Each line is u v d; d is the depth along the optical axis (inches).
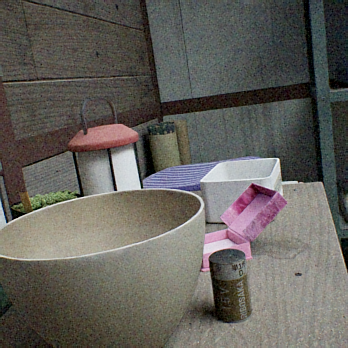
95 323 11.87
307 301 16.27
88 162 23.03
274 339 14.26
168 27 70.11
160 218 17.47
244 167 30.92
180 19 69.33
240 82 69.13
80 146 22.48
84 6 49.08
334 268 18.57
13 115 34.92
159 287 12.11
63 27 44.04
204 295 17.88
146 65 68.38
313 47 48.10
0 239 14.70
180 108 72.56
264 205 21.97
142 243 11.46
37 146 37.58
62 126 42.10
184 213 16.47
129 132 23.37
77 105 45.38
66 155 42.42
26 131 36.41
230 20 67.39
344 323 14.57
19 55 36.37
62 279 11.27
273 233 23.61
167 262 12.04
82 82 46.92
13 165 34.13
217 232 22.73
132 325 12.22
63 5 44.45
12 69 35.29
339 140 67.23
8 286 12.36
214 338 14.80
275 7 65.30
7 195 33.33
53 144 40.07
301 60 66.04
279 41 66.23
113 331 12.13
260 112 69.38
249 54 67.80
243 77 68.83
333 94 48.76
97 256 11.12
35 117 37.85
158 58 71.68
